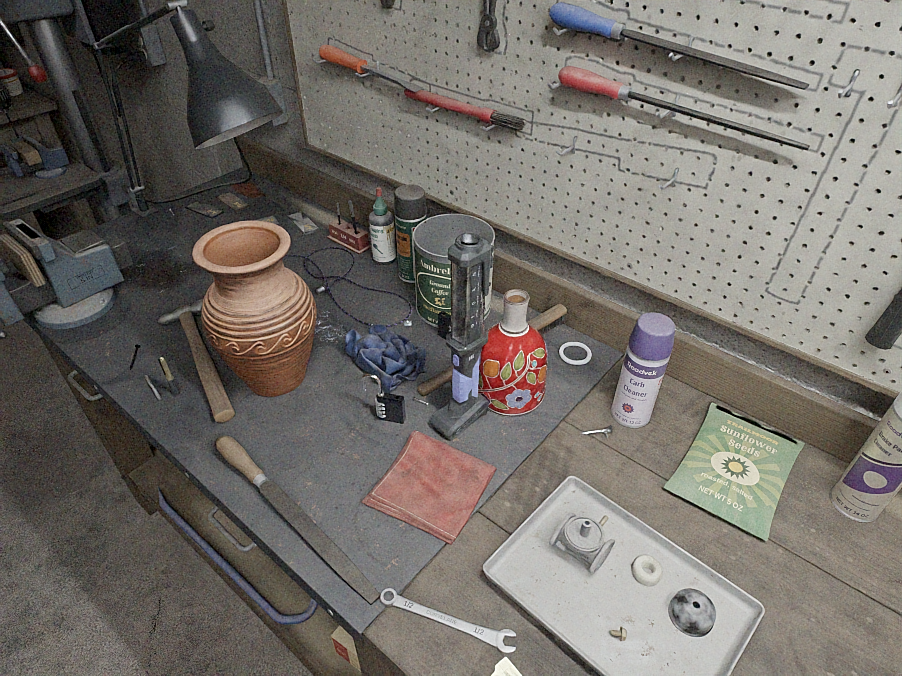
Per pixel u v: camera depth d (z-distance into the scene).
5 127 2.439
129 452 1.750
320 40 1.287
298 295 0.973
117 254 1.254
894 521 0.891
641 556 0.826
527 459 0.973
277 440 0.999
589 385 1.095
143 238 1.453
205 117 0.981
